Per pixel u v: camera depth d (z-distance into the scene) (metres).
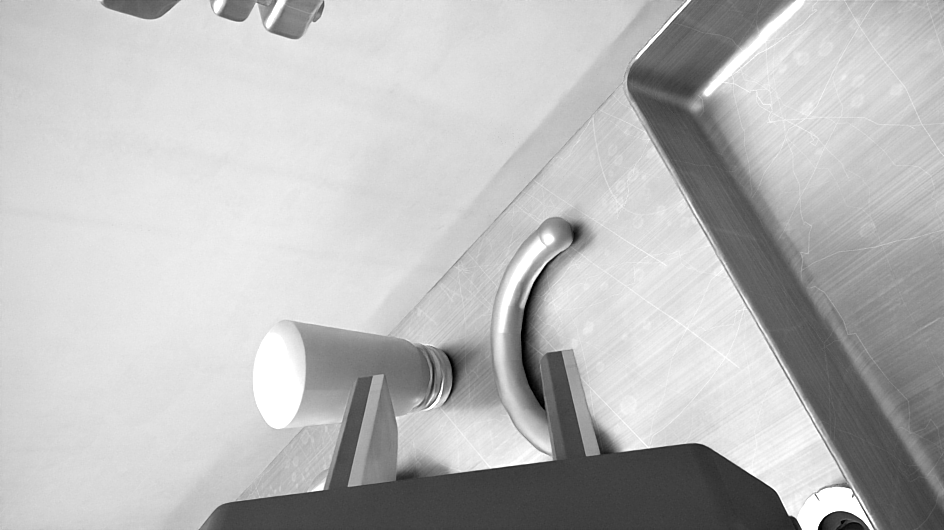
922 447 0.279
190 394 0.642
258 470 0.802
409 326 0.528
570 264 0.423
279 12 0.213
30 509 0.715
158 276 0.511
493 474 0.149
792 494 0.315
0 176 0.409
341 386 0.426
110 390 0.601
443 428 0.488
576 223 0.423
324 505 0.148
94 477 0.705
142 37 0.370
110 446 0.669
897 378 0.288
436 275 0.614
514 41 0.445
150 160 0.431
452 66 0.445
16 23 0.346
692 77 0.359
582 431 0.176
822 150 0.320
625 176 0.401
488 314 0.469
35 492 0.693
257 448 0.761
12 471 0.652
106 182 0.434
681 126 0.349
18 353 0.530
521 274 0.429
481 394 0.465
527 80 0.473
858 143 0.309
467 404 0.473
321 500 0.149
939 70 0.290
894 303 0.292
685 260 0.368
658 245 0.380
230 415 0.691
